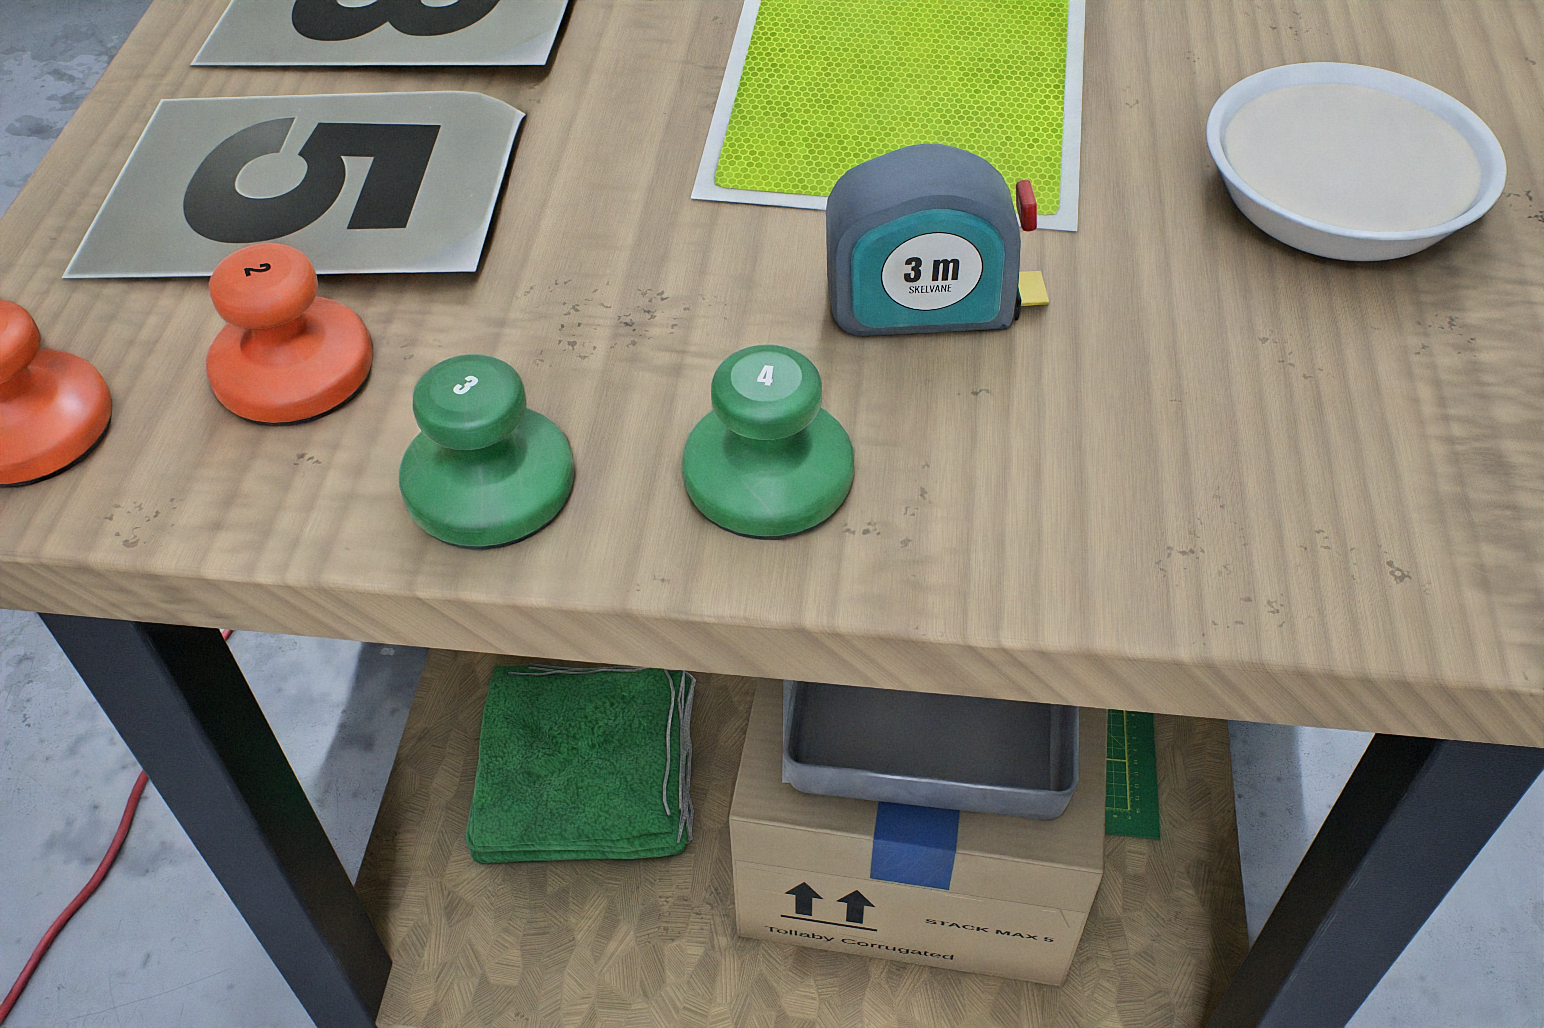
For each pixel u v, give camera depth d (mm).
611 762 1037
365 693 1483
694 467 520
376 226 614
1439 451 539
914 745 893
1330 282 599
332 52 705
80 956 1309
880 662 503
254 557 514
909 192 530
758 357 501
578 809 1014
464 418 485
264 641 1526
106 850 1375
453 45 701
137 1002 1281
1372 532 515
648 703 1068
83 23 2281
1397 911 681
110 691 662
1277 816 1382
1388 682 478
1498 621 490
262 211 627
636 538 518
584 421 554
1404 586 500
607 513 525
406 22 717
